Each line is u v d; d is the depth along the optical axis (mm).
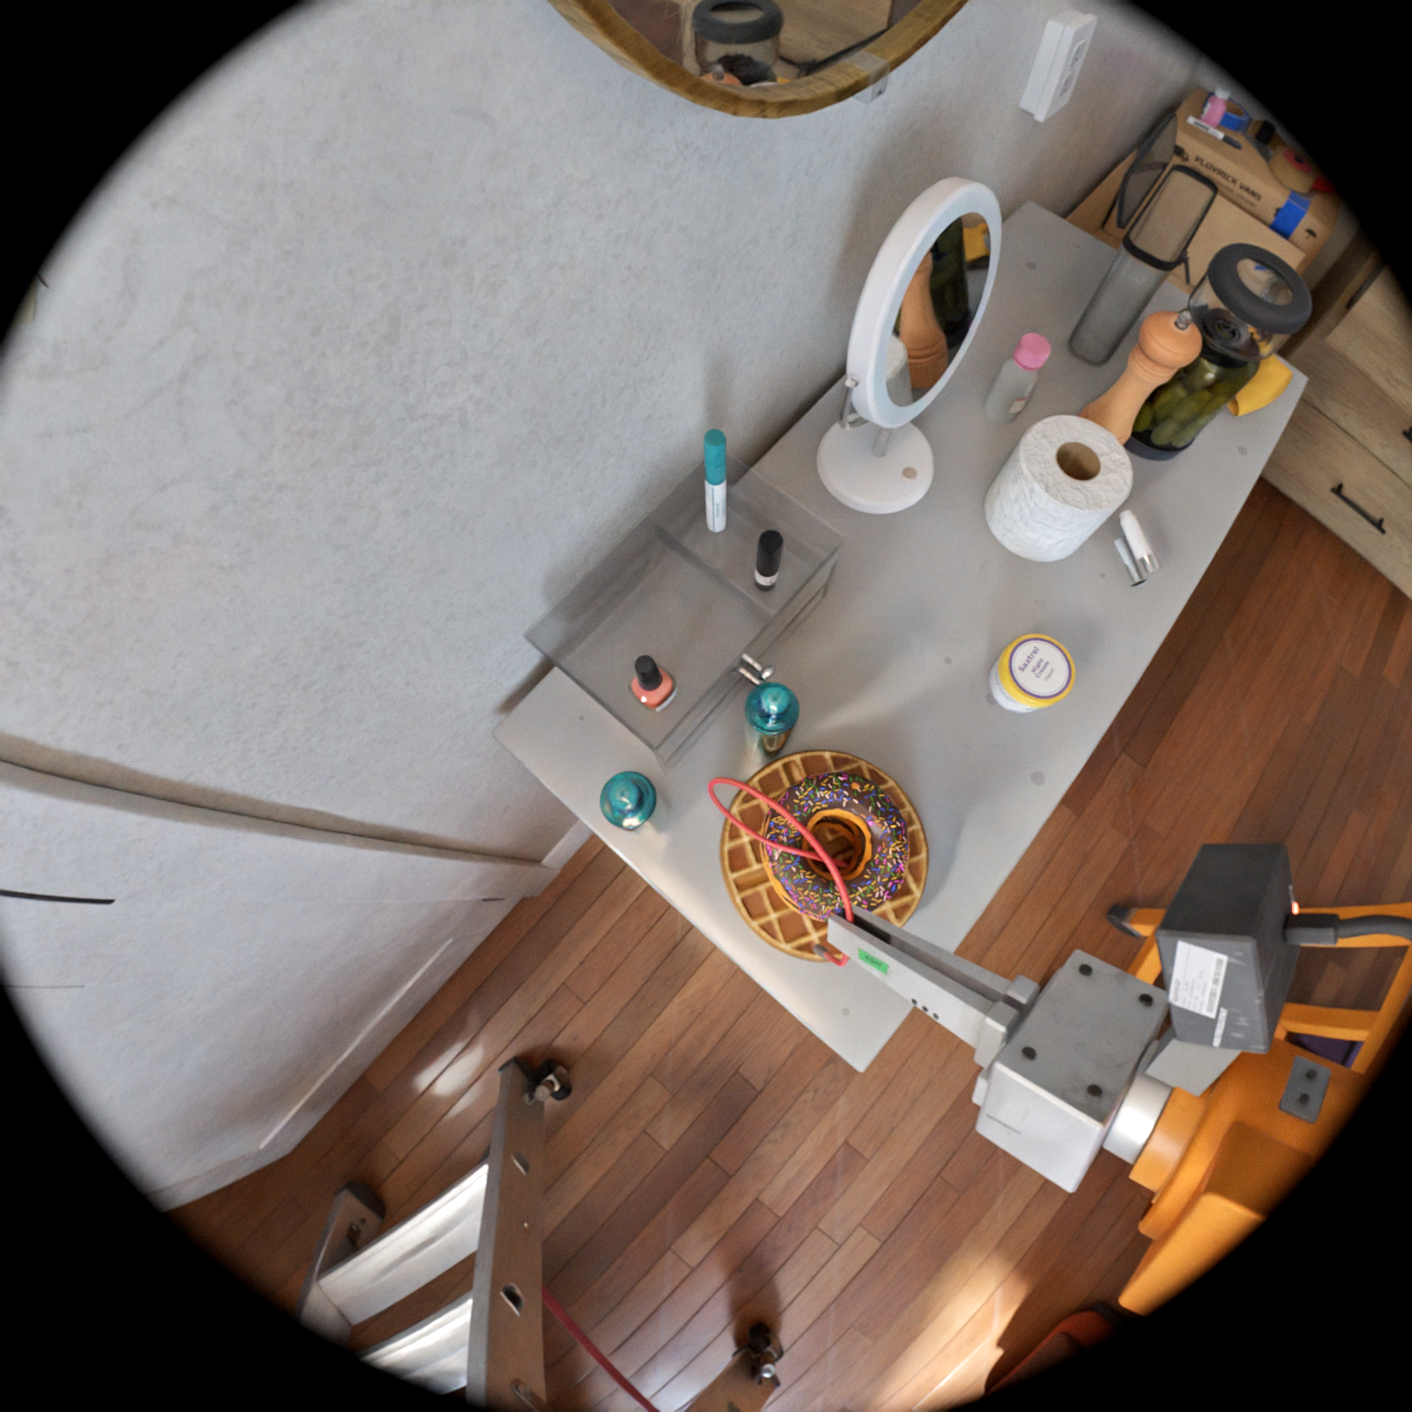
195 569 297
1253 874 219
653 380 506
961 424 744
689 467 652
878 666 655
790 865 474
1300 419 1351
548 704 647
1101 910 1275
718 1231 1109
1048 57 611
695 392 567
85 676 279
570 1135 1164
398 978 1003
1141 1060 257
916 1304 1057
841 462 708
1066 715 637
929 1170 1135
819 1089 1186
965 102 581
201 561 298
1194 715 1397
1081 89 789
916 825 570
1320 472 1401
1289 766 1356
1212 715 1396
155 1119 611
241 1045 686
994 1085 267
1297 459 1423
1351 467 1332
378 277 279
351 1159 1145
